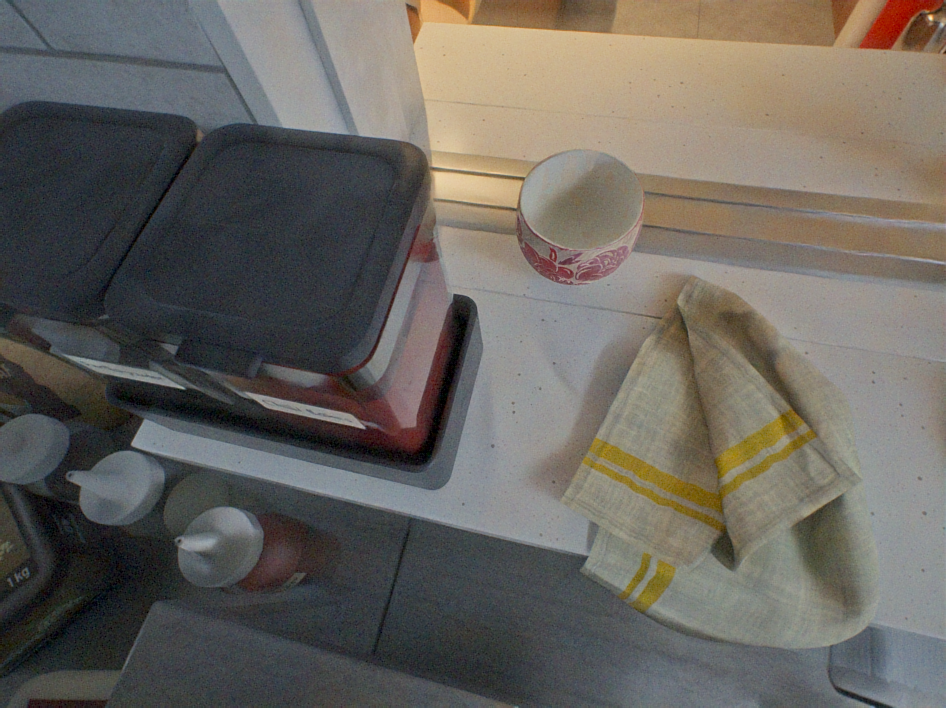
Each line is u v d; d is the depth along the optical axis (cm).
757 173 38.7
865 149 38.8
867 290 33.5
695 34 205.7
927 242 34.4
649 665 40.3
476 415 31.9
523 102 44.2
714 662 40.0
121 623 44.8
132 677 23.3
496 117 43.7
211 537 29.9
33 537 38.6
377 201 17.0
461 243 37.9
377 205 16.9
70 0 21.9
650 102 43.0
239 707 22.5
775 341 28.8
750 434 27.1
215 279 16.1
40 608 39.3
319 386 17.3
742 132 40.6
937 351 31.3
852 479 24.7
